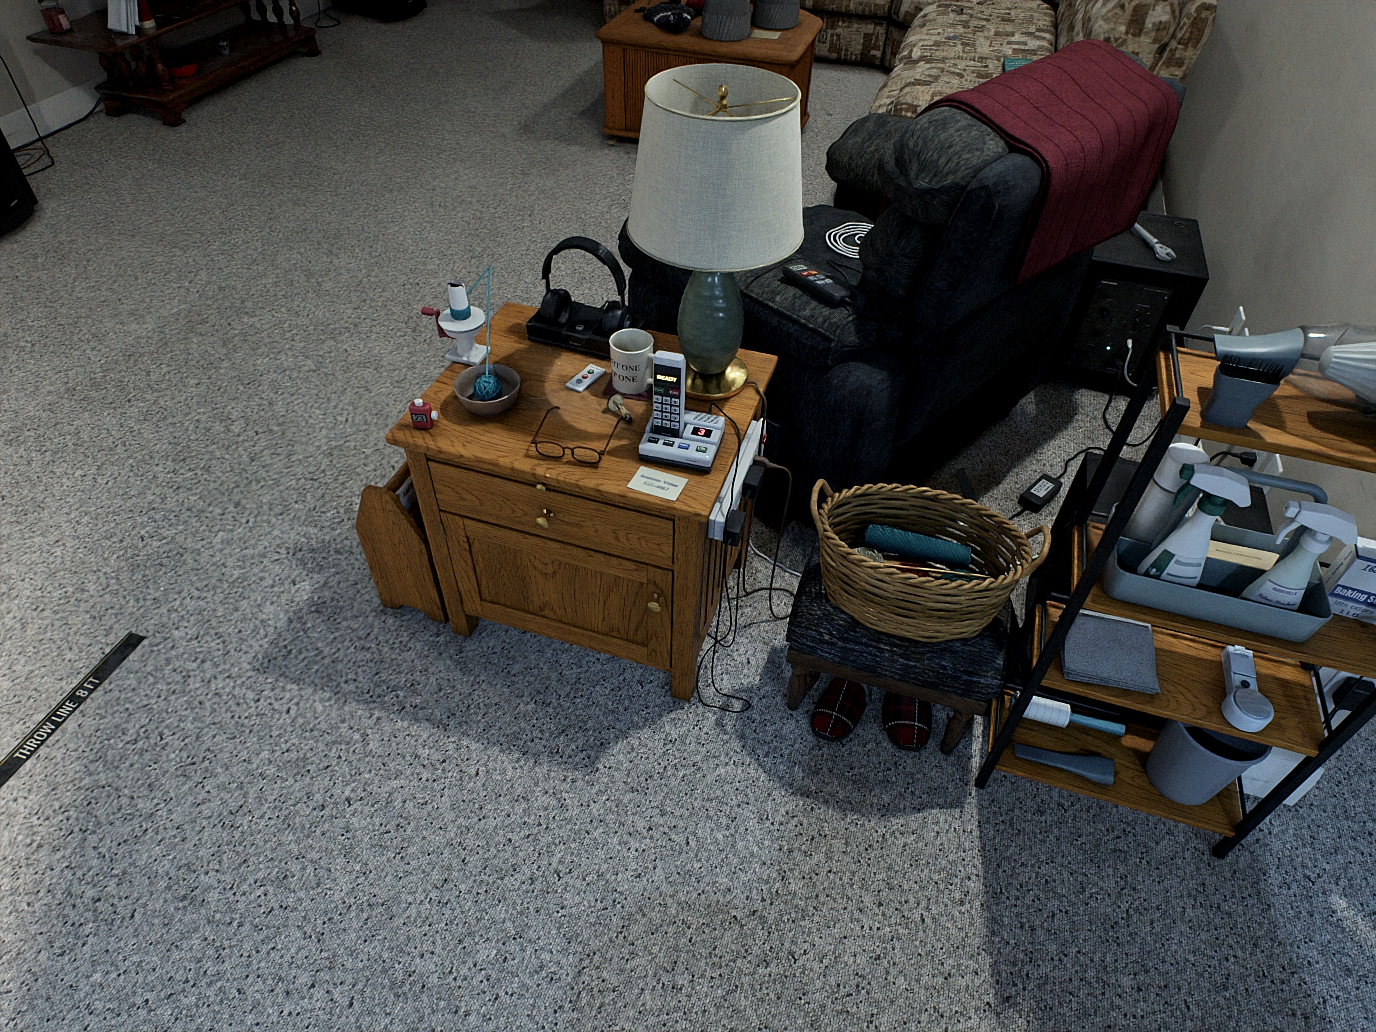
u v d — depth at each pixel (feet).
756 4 12.412
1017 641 5.597
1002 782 5.836
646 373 5.450
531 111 14.181
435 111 14.093
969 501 5.292
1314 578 4.354
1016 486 7.946
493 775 5.793
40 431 8.203
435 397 5.479
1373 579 4.210
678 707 6.198
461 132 13.502
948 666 5.207
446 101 14.415
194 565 7.054
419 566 6.252
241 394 8.673
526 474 5.032
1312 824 5.670
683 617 5.580
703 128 4.199
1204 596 4.236
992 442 8.389
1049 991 4.920
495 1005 4.809
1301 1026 4.821
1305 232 6.685
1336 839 5.600
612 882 5.305
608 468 5.036
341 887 5.249
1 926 5.048
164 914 5.115
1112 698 4.849
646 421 5.352
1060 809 5.706
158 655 6.420
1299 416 3.684
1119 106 5.631
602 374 5.677
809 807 5.679
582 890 5.267
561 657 6.485
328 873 5.307
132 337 9.341
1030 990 4.922
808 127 13.948
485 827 5.535
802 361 6.127
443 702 6.186
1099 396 8.956
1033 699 5.770
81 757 5.822
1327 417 3.683
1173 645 5.117
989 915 5.213
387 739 5.967
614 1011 4.801
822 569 5.412
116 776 5.730
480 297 10.070
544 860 5.392
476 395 5.344
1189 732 5.574
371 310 9.823
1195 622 4.355
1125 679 4.829
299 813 5.575
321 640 6.549
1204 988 4.949
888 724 6.037
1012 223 5.211
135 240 10.852
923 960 5.024
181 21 13.017
